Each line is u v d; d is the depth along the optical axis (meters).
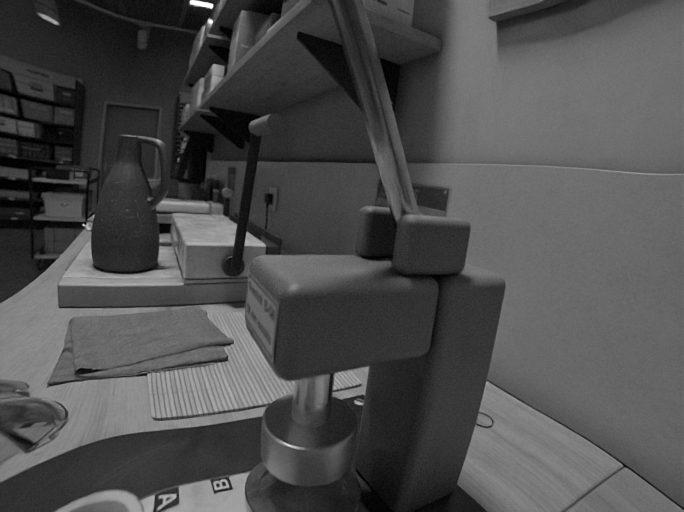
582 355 0.374
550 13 0.424
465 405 0.238
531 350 0.434
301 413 0.205
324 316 0.168
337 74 0.644
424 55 0.639
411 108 0.678
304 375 0.169
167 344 0.456
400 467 0.234
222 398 0.376
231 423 0.326
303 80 0.908
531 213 0.443
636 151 0.342
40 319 0.475
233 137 1.774
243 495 0.226
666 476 0.314
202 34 1.978
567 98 0.413
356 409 0.375
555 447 0.341
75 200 3.232
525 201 0.450
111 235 0.599
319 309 0.166
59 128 4.770
